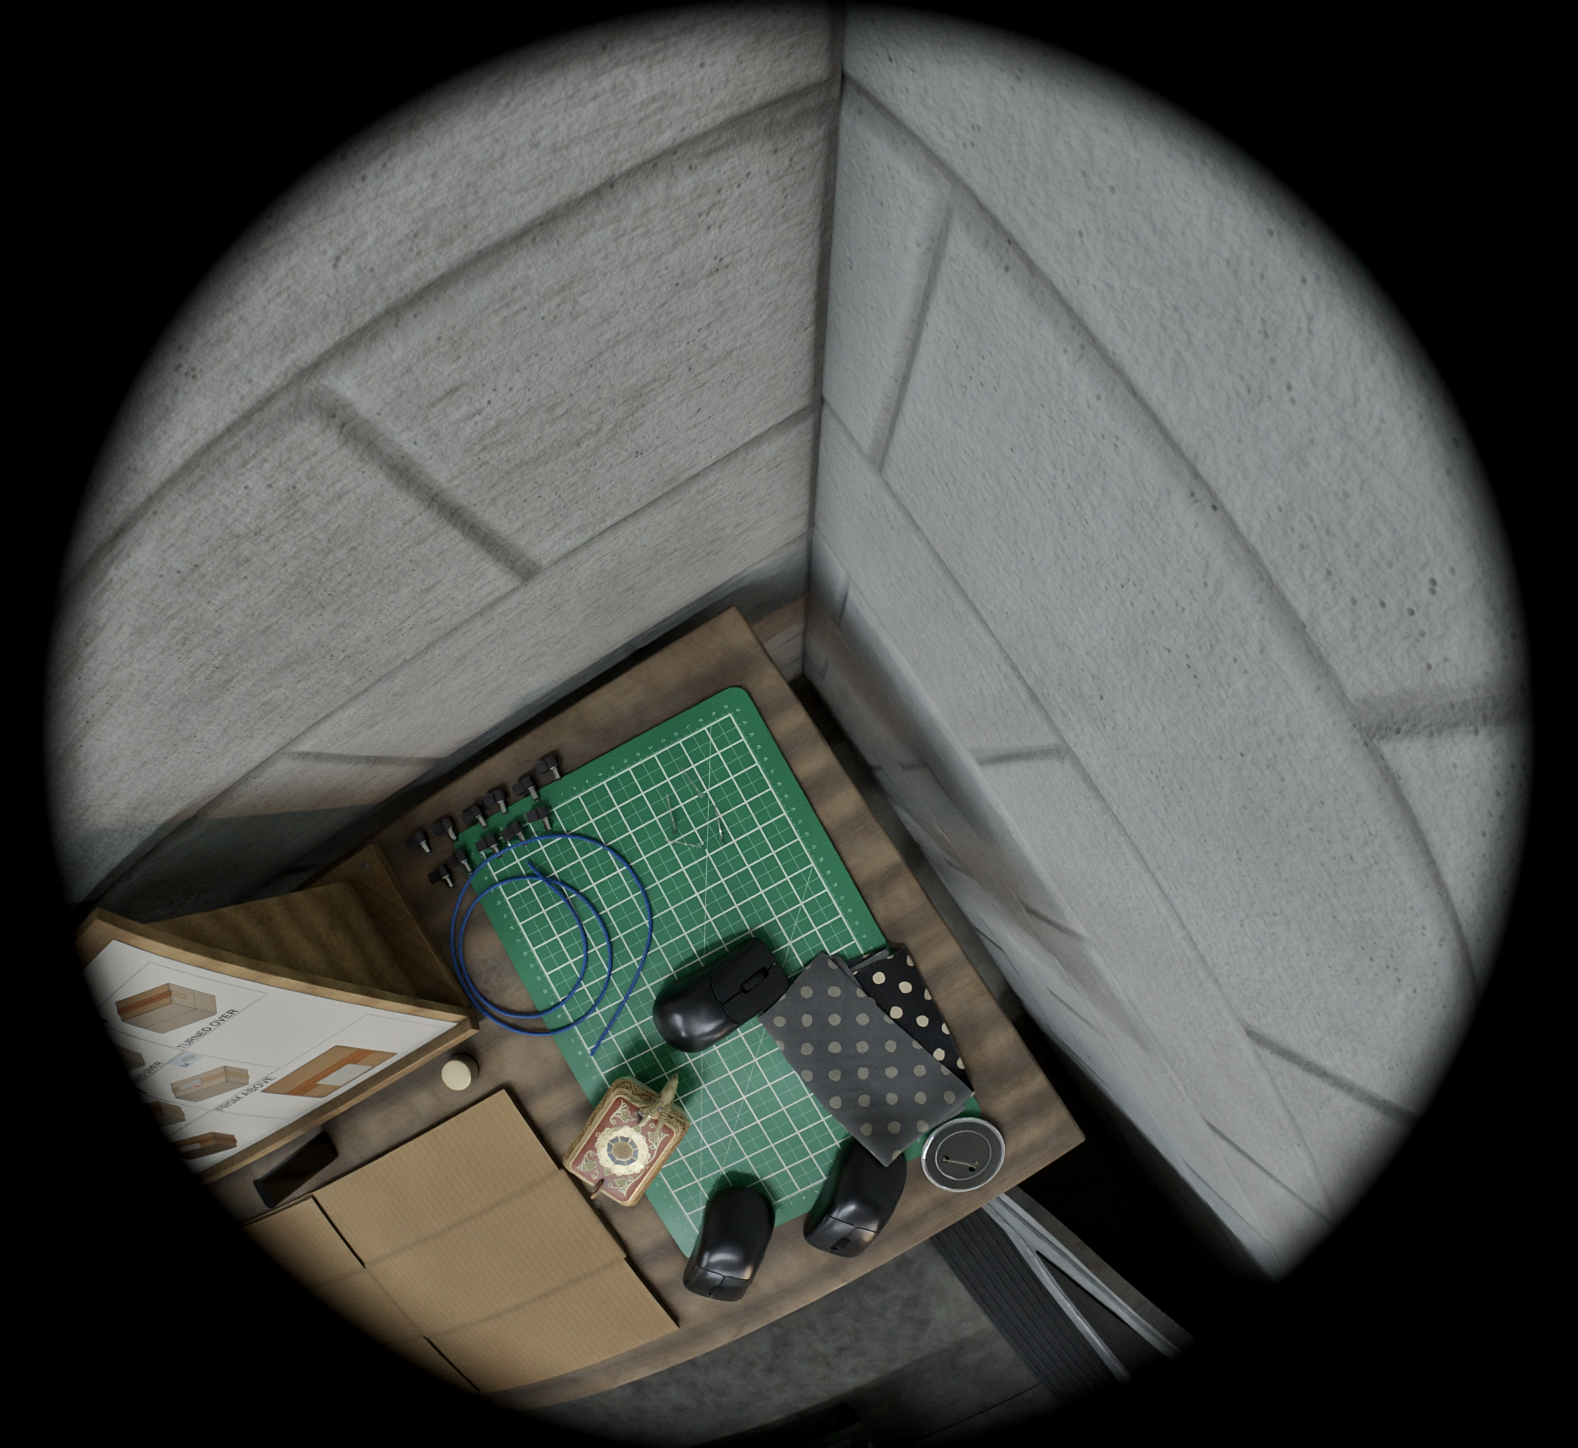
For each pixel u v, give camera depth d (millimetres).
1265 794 222
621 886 561
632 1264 536
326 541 246
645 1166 497
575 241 192
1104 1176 1368
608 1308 528
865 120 192
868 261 248
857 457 396
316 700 350
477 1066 550
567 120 151
